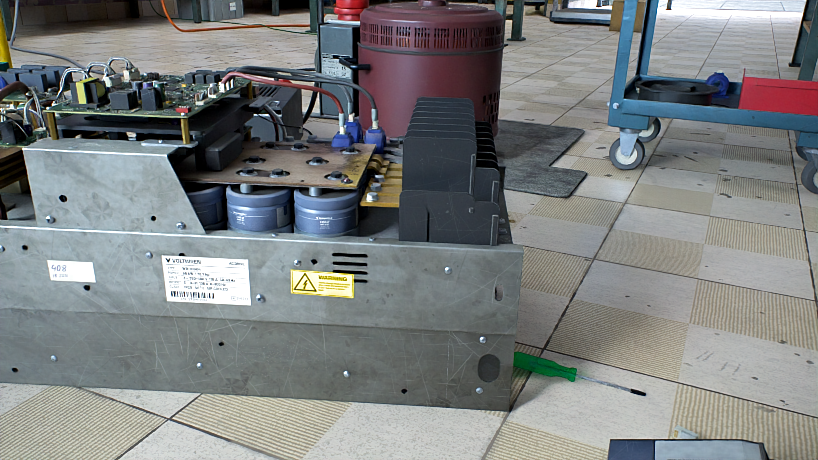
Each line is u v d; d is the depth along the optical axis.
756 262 1.098
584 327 0.890
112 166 0.648
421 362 0.704
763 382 0.784
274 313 0.691
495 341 0.689
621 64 1.465
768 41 4.162
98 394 0.735
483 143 0.770
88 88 0.679
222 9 4.705
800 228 1.243
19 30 3.798
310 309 0.686
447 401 0.719
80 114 0.734
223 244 0.666
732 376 0.794
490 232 0.652
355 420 0.701
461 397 0.716
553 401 0.739
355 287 0.673
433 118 0.734
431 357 0.701
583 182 1.473
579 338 0.864
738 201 1.376
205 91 0.723
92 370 0.736
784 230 1.232
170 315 0.700
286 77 0.813
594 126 1.974
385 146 0.858
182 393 0.738
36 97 0.733
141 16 4.807
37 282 0.696
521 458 0.654
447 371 0.706
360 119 1.546
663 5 7.392
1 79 0.781
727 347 0.853
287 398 0.733
